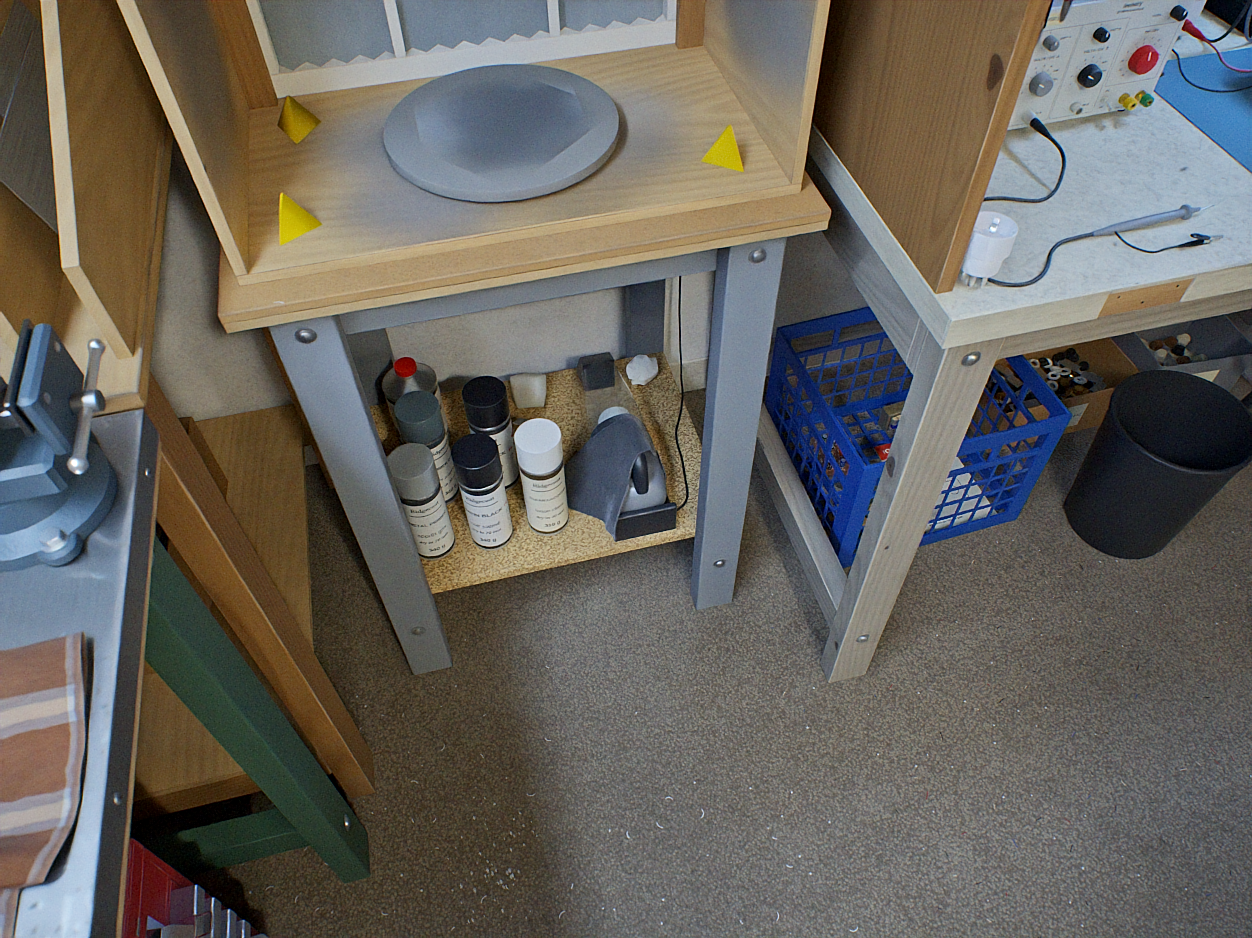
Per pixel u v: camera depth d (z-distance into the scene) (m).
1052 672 1.475
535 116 0.986
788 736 1.415
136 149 0.840
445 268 0.880
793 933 1.242
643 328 1.639
